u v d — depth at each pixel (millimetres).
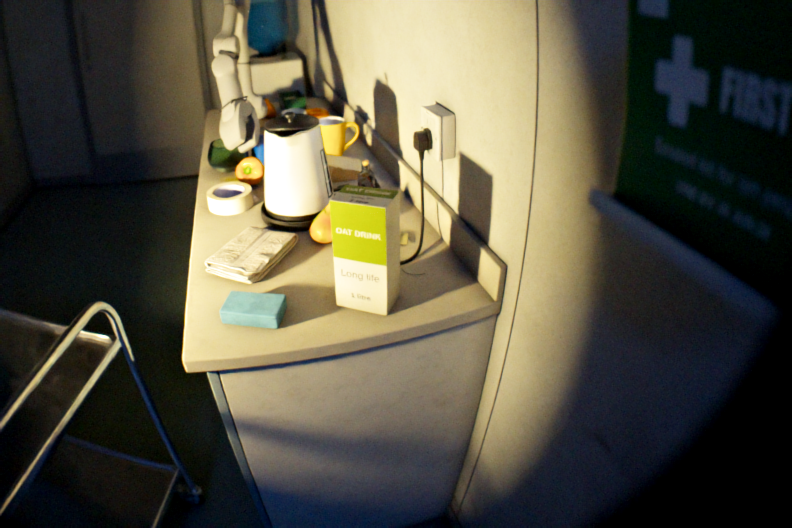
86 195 3427
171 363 1699
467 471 807
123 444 1238
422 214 930
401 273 836
